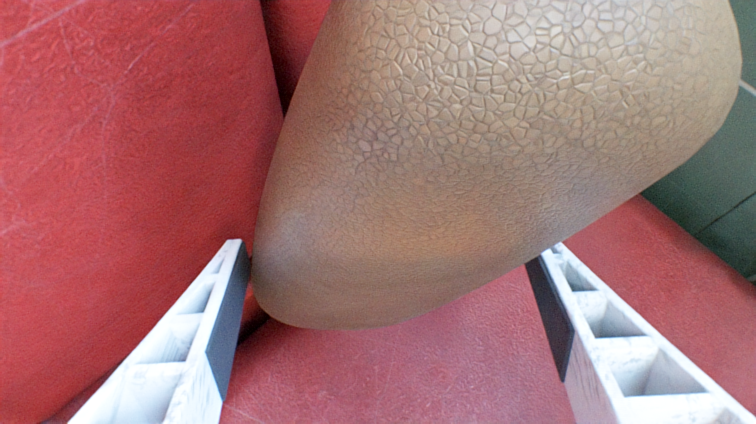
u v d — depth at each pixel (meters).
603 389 0.108
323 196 0.090
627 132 0.068
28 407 0.188
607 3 0.058
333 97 0.074
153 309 0.205
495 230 0.092
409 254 0.101
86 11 0.116
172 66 0.141
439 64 0.061
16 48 0.110
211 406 0.126
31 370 0.176
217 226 0.201
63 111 0.127
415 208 0.084
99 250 0.164
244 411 0.241
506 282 0.277
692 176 0.298
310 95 0.083
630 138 0.069
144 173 0.158
